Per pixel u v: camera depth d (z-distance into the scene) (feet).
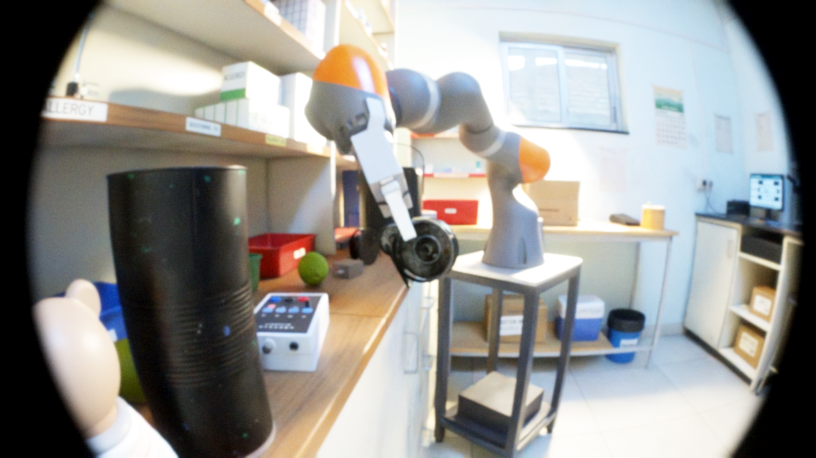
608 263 7.310
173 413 0.563
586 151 7.082
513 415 3.572
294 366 1.124
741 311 4.860
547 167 3.755
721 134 6.420
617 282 7.328
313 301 1.465
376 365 1.629
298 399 0.957
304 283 2.223
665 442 3.657
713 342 5.620
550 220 6.159
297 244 2.559
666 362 5.993
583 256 7.376
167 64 1.724
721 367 5.172
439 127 2.990
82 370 0.281
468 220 6.099
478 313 7.861
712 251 6.060
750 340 4.541
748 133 5.984
